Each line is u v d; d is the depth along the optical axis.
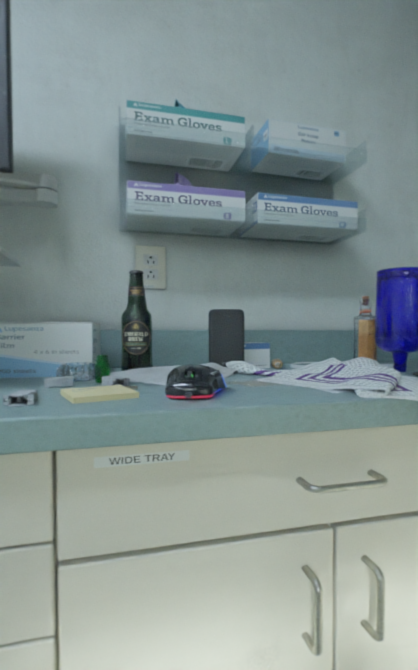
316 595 0.430
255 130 0.961
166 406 0.415
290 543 0.458
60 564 0.401
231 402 0.438
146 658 0.419
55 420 0.368
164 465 0.418
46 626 0.392
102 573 0.405
